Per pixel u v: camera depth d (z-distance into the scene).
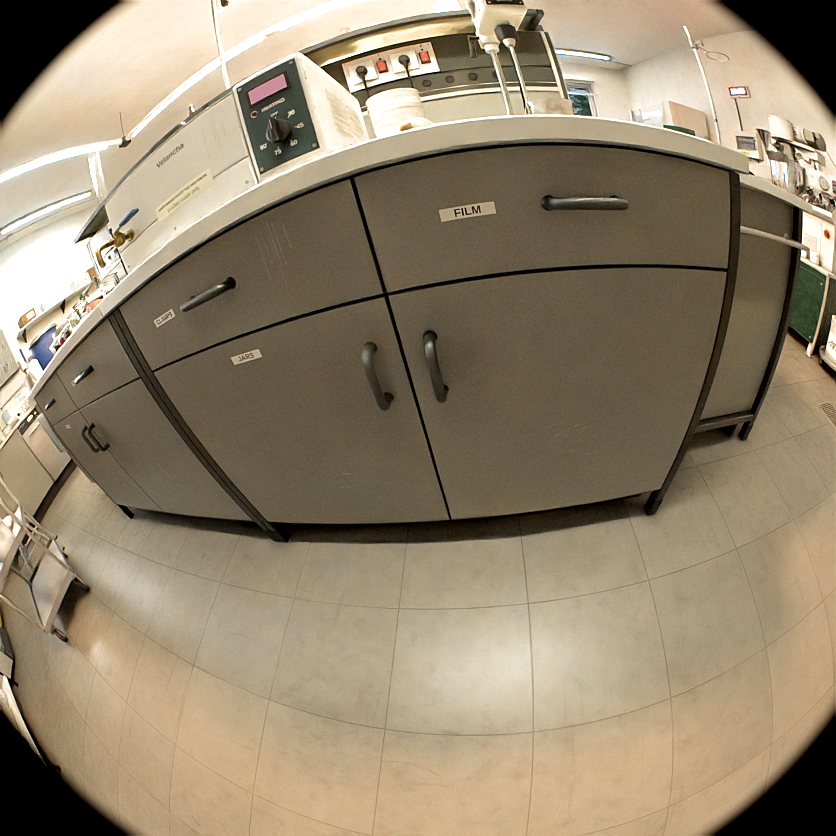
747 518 0.567
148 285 0.402
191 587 0.843
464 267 0.385
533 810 0.233
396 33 0.469
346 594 0.778
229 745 0.400
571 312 0.407
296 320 0.450
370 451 0.622
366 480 0.684
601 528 0.752
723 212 0.249
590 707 0.407
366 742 0.442
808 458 0.549
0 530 0.388
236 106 0.250
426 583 0.765
